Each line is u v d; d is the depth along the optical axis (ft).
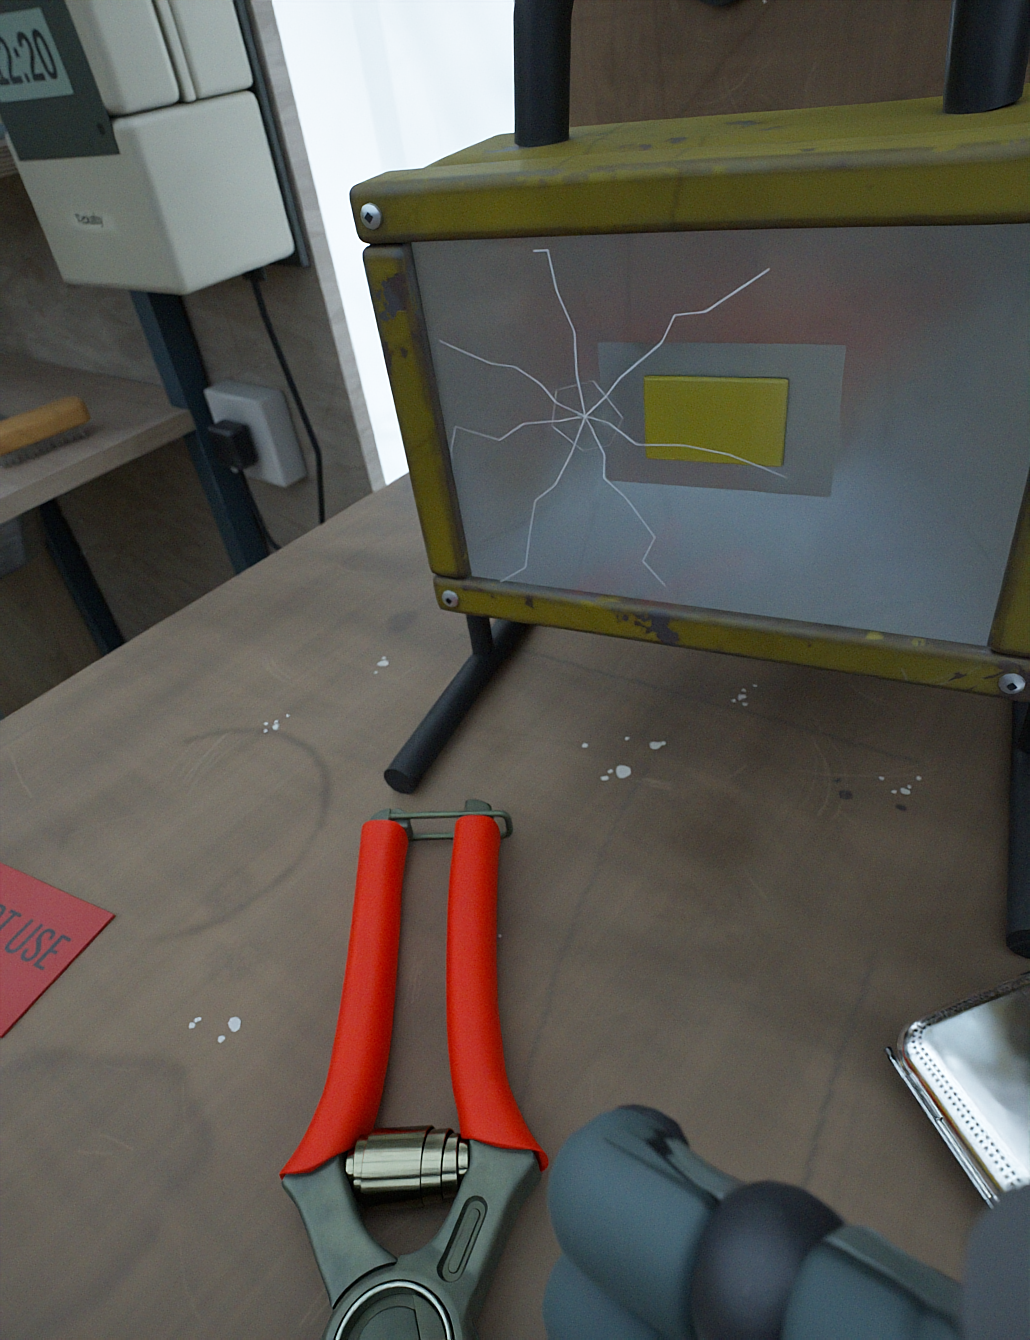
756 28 1.387
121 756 1.113
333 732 1.093
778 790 0.920
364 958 0.766
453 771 1.008
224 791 1.035
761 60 1.408
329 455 2.574
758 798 0.915
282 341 2.415
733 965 0.770
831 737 0.970
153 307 2.536
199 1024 0.796
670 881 0.848
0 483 2.453
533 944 0.813
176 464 3.224
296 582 1.400
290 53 3.482
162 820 1.011
